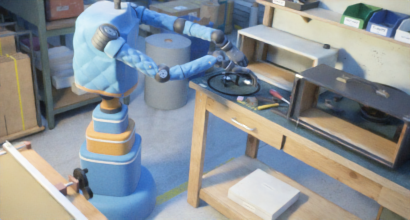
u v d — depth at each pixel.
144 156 3.388
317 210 2.738
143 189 2.742
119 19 2.190
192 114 4.061
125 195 2.665
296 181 3.264
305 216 2.678
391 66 2.331
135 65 2.116
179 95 4.077
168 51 3.820
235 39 6.130
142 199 2.692
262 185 2.802
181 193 3.026
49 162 3.216
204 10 4.663
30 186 1.558
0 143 3.325
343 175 1.994
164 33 4.163
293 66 2.780
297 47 2.422
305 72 2.054
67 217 1.437
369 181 1.907
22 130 3.455
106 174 2.584
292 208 2.735
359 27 2.193
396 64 2.309
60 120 3.764
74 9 3.430
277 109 2.252
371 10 2.313
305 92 2.155
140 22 2.520
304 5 2.412
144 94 4.194
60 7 3.339
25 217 1.440
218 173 2.998
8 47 3.365
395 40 2.080
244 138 3.755
